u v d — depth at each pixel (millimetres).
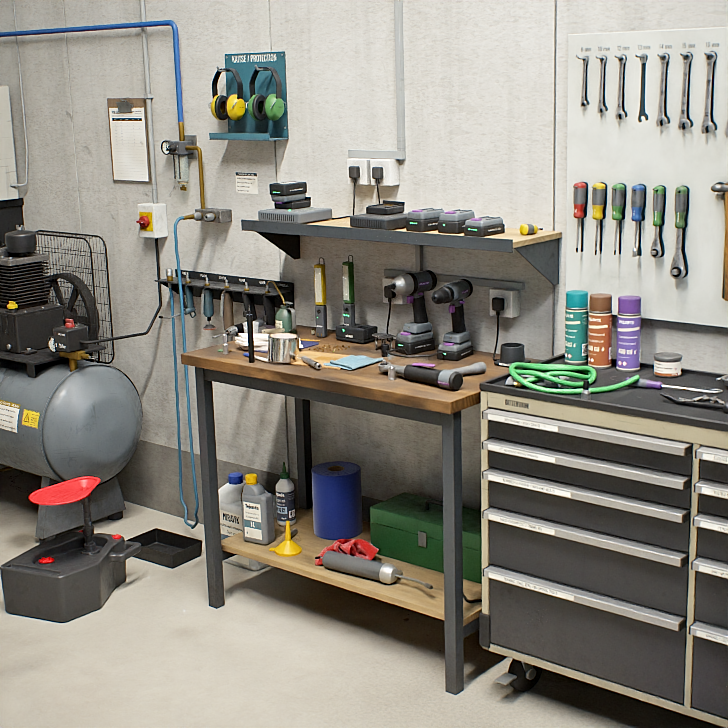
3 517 5189
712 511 3009
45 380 4746
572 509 3270
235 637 4015
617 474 3122
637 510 3105
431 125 3931
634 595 3198
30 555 4302
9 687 3722
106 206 5050
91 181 5081
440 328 4064
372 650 3899
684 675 3150
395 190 4074
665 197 3431
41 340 4939
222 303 4545
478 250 3907
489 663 3792
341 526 4217
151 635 4046
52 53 5085
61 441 4665
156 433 5124
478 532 3823
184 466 5049
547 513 3325
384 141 4064
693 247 3406
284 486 4336
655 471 3088
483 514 3424
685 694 3155
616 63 3449
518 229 3773
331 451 4494
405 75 3959
